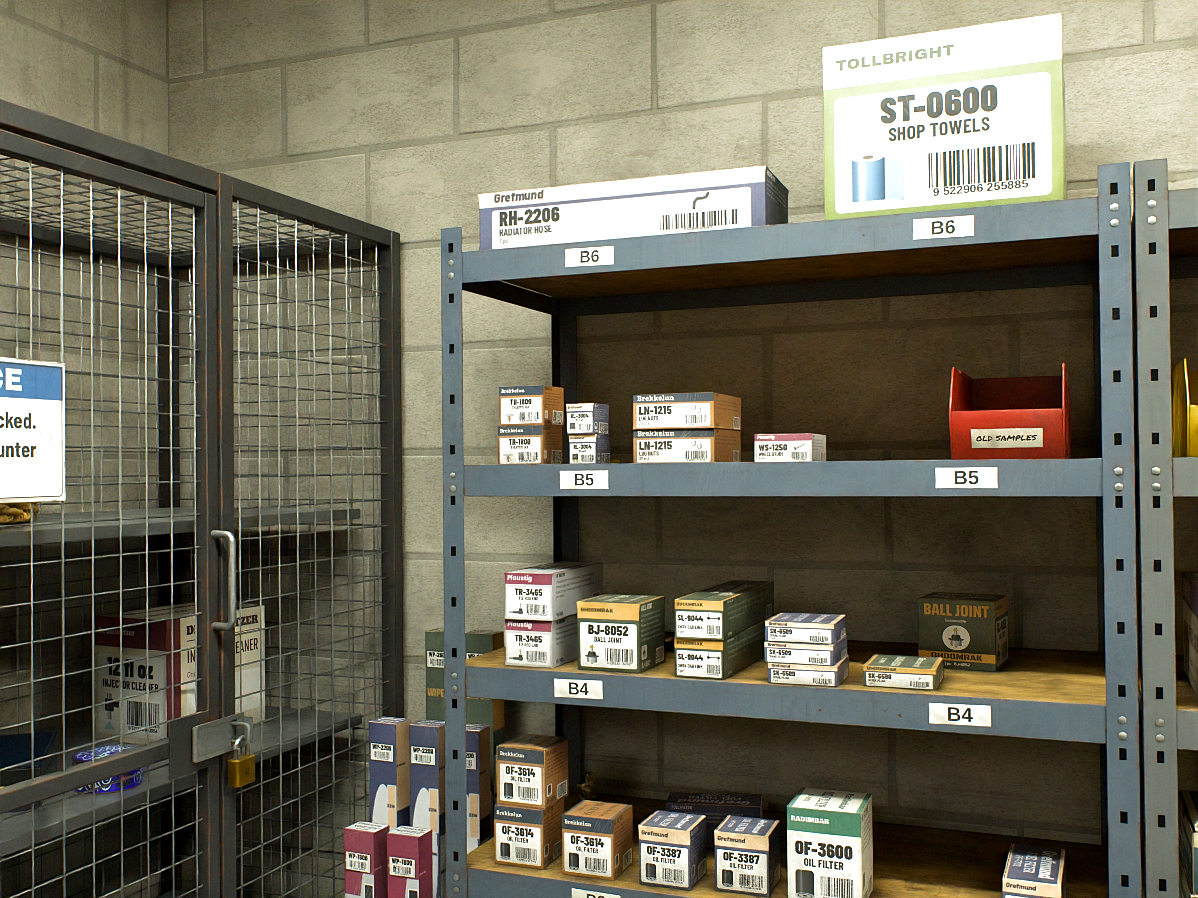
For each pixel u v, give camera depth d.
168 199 1.721
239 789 2.461
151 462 2.481
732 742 2.063
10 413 1.455
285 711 2.313
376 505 2.341
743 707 1.592
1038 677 1.621
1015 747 1.889
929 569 1.942
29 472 1.480
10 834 1.547
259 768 2.393
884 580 1.968
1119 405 1.418
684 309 2.084
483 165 2.258
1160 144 1.816
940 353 1.938
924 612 1.714
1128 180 1.416
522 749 1.758
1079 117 1.860
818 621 1.595
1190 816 1.469
